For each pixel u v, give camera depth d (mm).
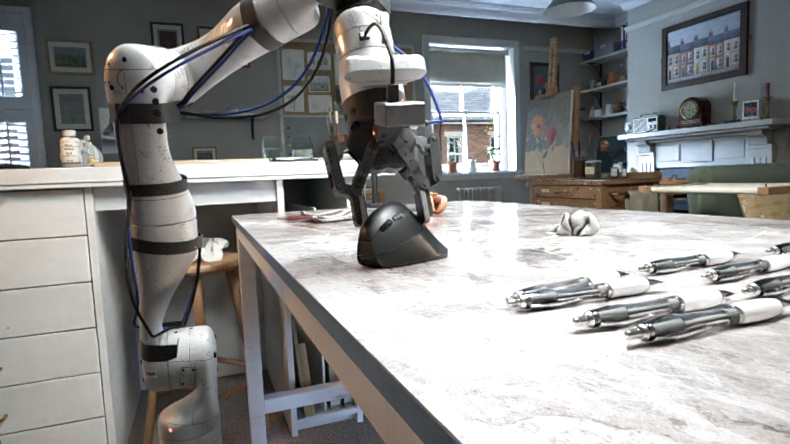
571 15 3664
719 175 2120
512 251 614
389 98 507
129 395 1821
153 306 731
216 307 2207
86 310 1459
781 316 316
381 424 305
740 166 2217
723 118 3877
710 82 3953
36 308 1414
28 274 1401
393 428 285
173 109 689
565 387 226
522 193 5328
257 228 1043
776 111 3522
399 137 578
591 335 295
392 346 290
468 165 5066
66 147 1422
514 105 5197
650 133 4262
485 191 5099
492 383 234
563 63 5397
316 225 1057
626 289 374
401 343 294
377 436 1692
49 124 3768
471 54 5088
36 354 1422
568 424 194
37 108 3690
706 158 3980
